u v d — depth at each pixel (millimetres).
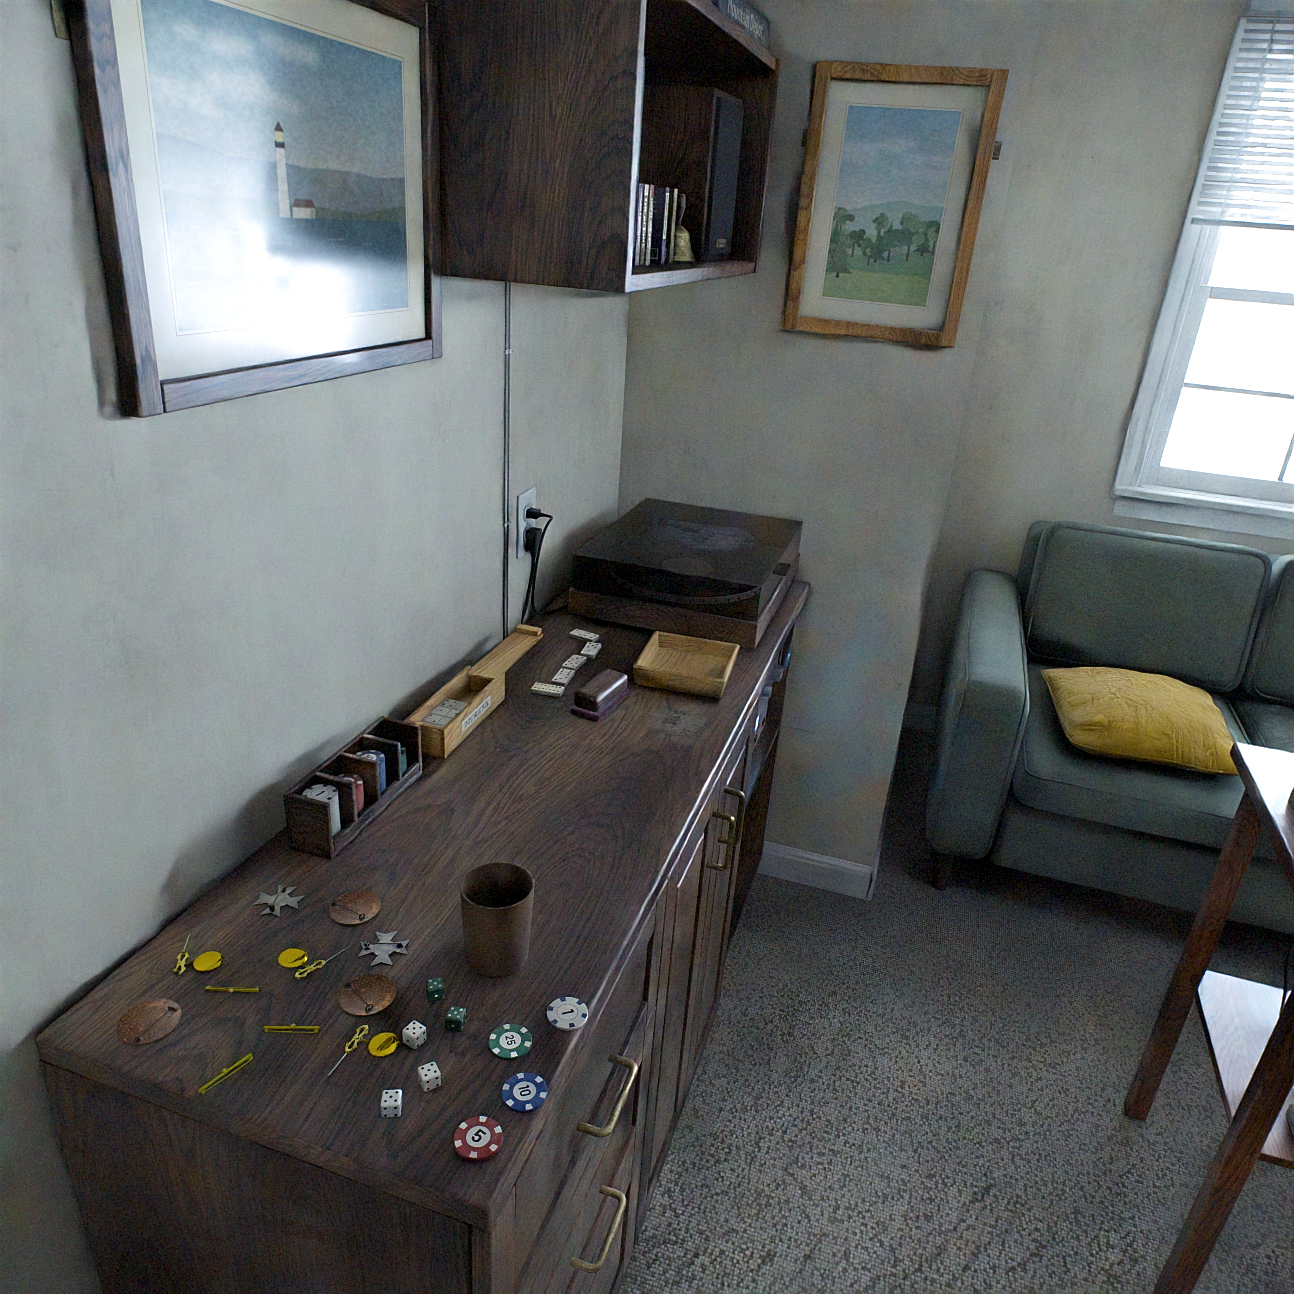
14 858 799
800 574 2083
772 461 2009
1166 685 2285
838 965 2116
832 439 1953
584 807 1210
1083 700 2235
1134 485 2667
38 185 708
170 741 949
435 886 1051
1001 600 2584
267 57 888
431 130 1146
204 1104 785
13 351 714
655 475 2101
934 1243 1545
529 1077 825
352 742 1172
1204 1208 1369
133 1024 849
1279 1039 1242
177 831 983
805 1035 1926
